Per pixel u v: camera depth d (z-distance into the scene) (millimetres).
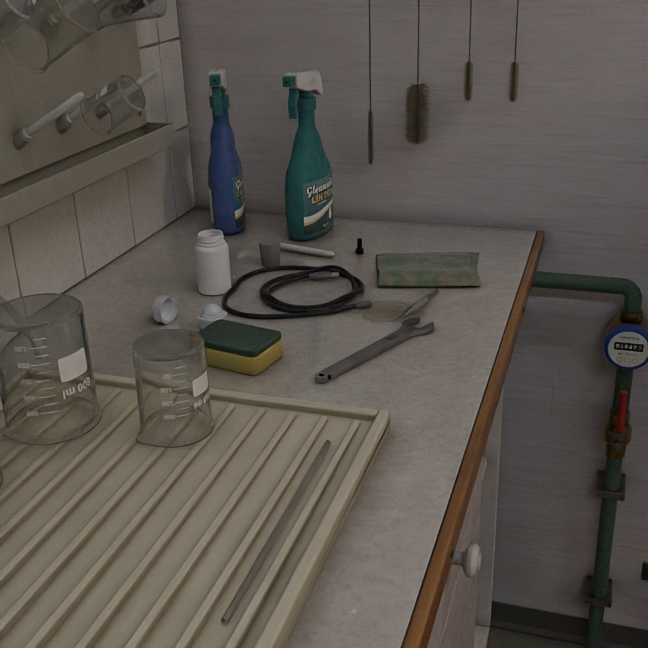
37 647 625
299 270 1342
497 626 1827
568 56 1363
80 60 1247
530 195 1466
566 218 1462
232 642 619
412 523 763
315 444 861
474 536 1113
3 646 634
